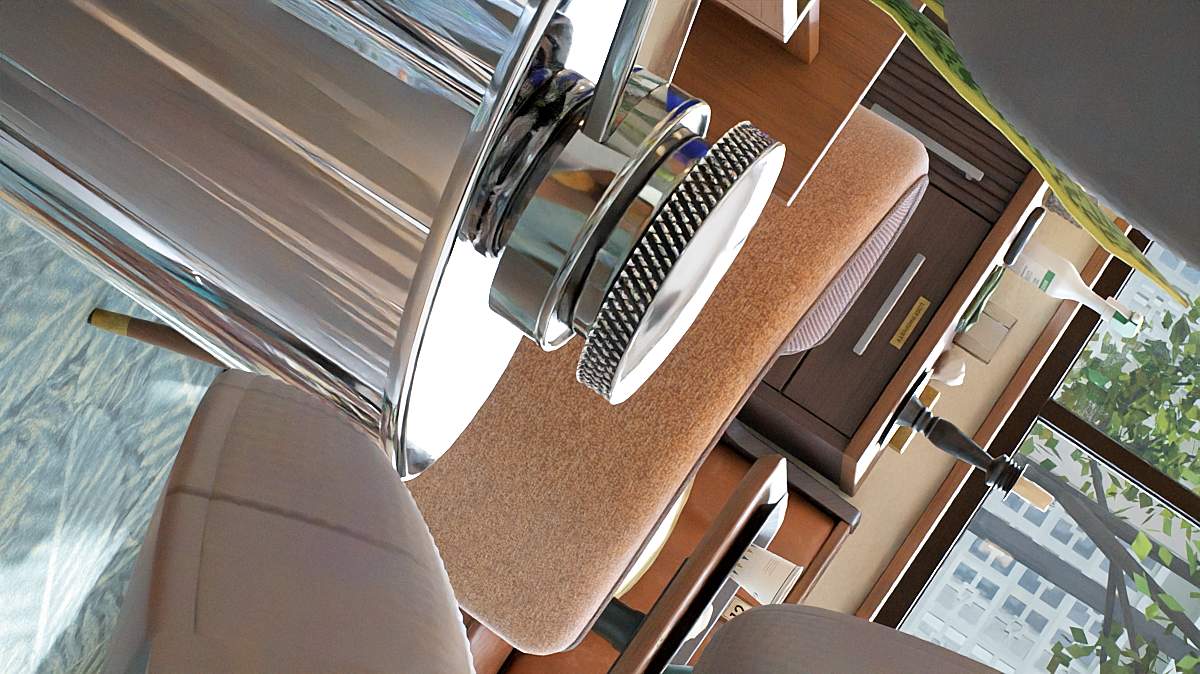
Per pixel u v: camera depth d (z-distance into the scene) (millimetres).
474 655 4552
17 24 241
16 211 272
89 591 4082
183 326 268
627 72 221
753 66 2799
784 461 3911
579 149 225
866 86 2787
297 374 257
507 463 3031
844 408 4695
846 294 3523
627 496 2971
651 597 4908
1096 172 150
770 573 4002
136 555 4196
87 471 3741
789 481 4935
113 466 3833
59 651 4122
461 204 226
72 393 3500
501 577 3126
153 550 114
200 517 117
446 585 123
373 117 225
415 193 227
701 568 3834
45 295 3212
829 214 3043
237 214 241
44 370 3357
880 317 4675
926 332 4686
